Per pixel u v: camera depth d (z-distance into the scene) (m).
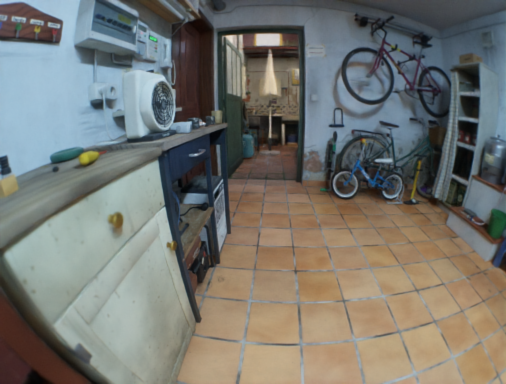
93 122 0.682
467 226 1.215
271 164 3.730
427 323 0.688
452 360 0.426
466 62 1.170
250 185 2.718
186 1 0.871
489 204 1.085
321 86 2.231
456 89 1.337
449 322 0.630
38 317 0.171
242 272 1.240
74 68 0.513
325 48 2.053
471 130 1.530
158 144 0.572
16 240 0.144
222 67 2.393
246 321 0.897
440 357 0.477
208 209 1.132
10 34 0.188
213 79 2.295
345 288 1.057
